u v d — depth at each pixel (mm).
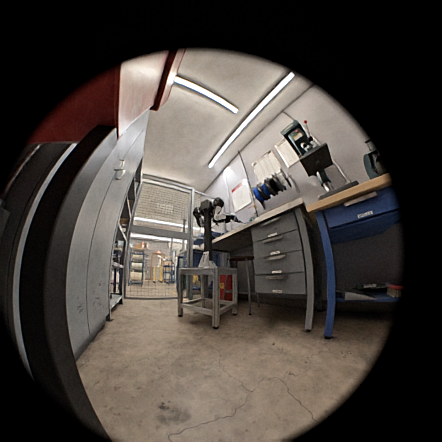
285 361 292
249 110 945
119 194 705
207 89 693
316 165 460
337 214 341
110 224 658
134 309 1066
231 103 883
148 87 81
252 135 1416
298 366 237
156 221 5193
